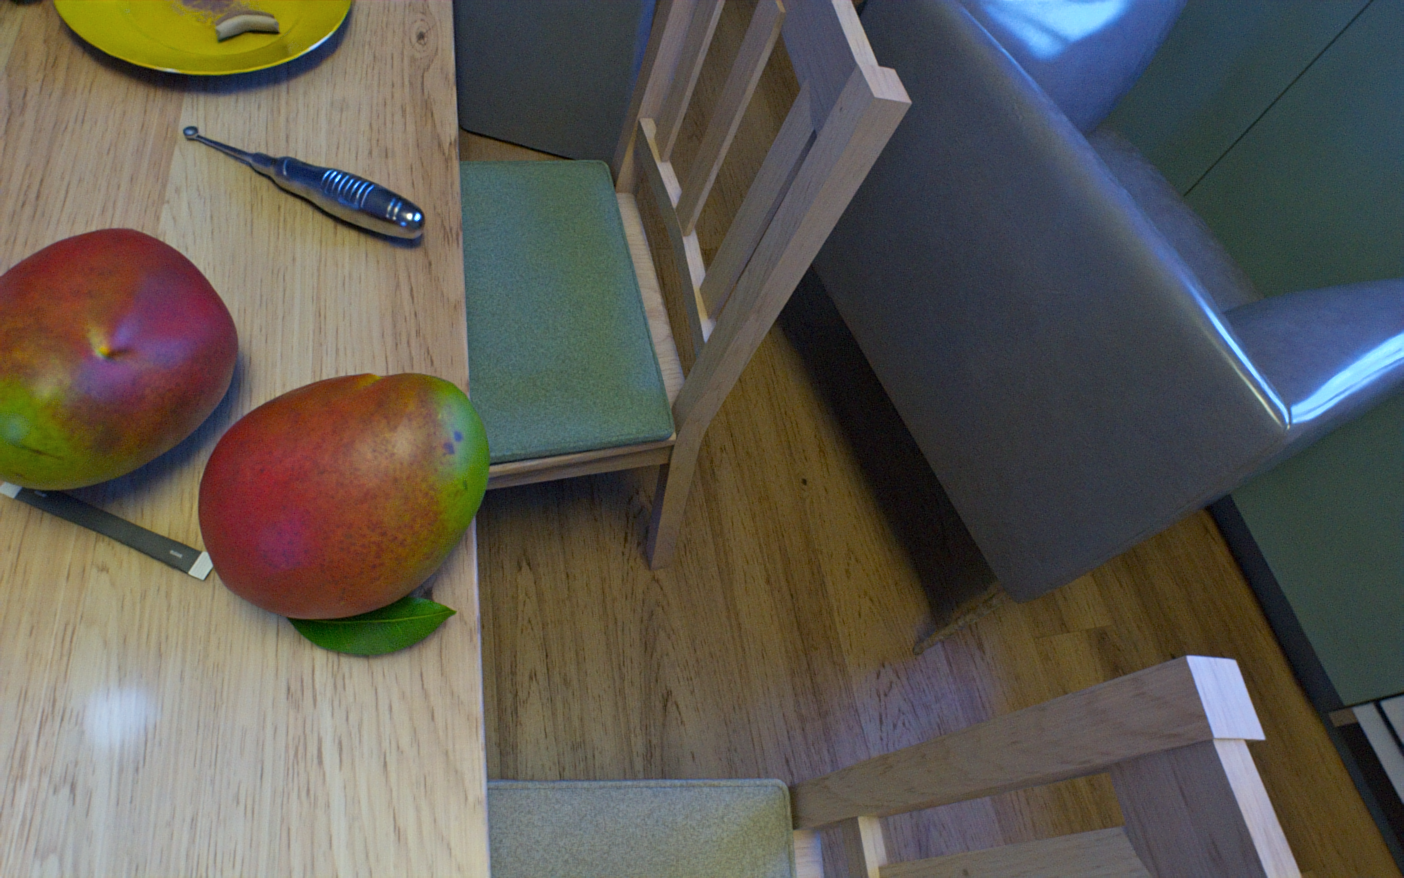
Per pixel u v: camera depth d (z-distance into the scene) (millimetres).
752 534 1311
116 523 378
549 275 905
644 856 631
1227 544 1555
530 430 802
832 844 1098
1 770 326
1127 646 1379
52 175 473
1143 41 1144
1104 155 1268
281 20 579
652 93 916
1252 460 704
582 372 851
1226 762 341
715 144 778
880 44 983
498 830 618
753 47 700
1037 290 852
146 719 347
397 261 503
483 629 1129
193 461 408
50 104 499
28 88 501
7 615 354
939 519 1418
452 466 338
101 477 343
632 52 1420
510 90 1513
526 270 901
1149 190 1223
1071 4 1034
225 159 510
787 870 655
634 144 973
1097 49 1077
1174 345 735
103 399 320
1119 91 1181
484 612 1142
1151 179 1251
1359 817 1320
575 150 1613
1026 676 1302
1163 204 1210
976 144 884
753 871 646
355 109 560
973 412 982
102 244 346
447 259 513
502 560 1187
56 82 508
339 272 488
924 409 1070
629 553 1242
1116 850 395
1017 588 998
